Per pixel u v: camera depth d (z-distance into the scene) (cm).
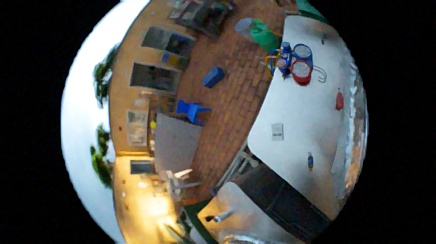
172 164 231.4
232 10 134.6
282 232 17.1
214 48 187.4
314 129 22.8
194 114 169.6
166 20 178.3
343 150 9.7
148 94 307.0
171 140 204.7
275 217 27.6
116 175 218.9
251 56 113.7
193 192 207.6
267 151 38.5
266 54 94.8
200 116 208.4
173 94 368.4
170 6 134.2
